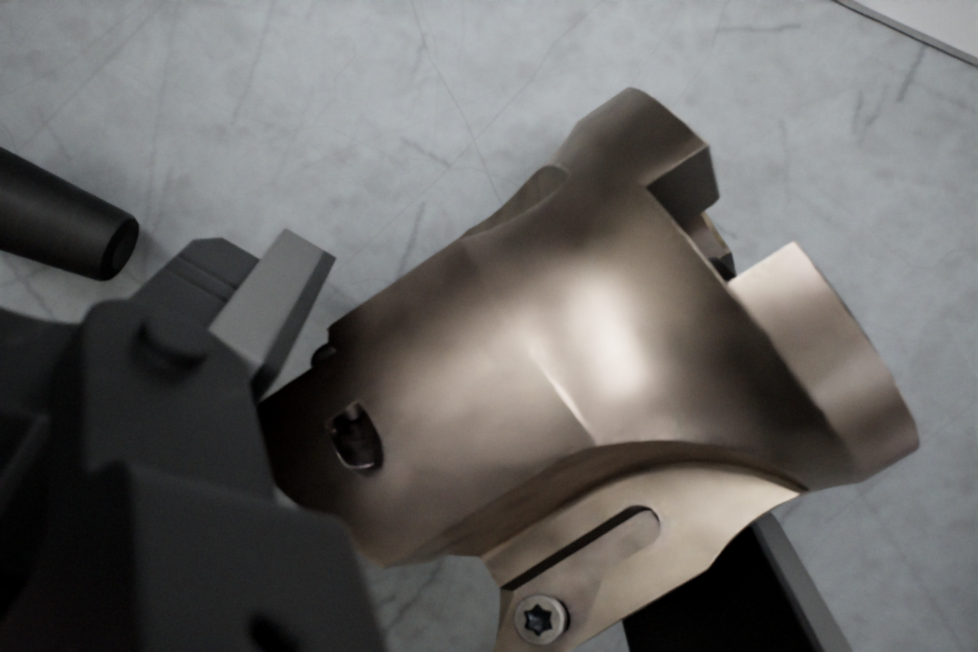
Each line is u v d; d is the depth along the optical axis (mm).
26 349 65
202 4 131
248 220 135
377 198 132
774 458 87
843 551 133
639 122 90
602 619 98
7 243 121
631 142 89
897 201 126
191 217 135
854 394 82
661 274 84
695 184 91
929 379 129
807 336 80
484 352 86
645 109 91
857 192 126
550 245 90
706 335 83
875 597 133
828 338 80
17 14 134
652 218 85
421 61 130
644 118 90
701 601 106
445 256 94
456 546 94
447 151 131
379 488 87
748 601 99
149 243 136
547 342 85
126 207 136
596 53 127
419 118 131
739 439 85
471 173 131
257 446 61
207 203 135
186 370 64
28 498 62
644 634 112
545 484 90
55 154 136
